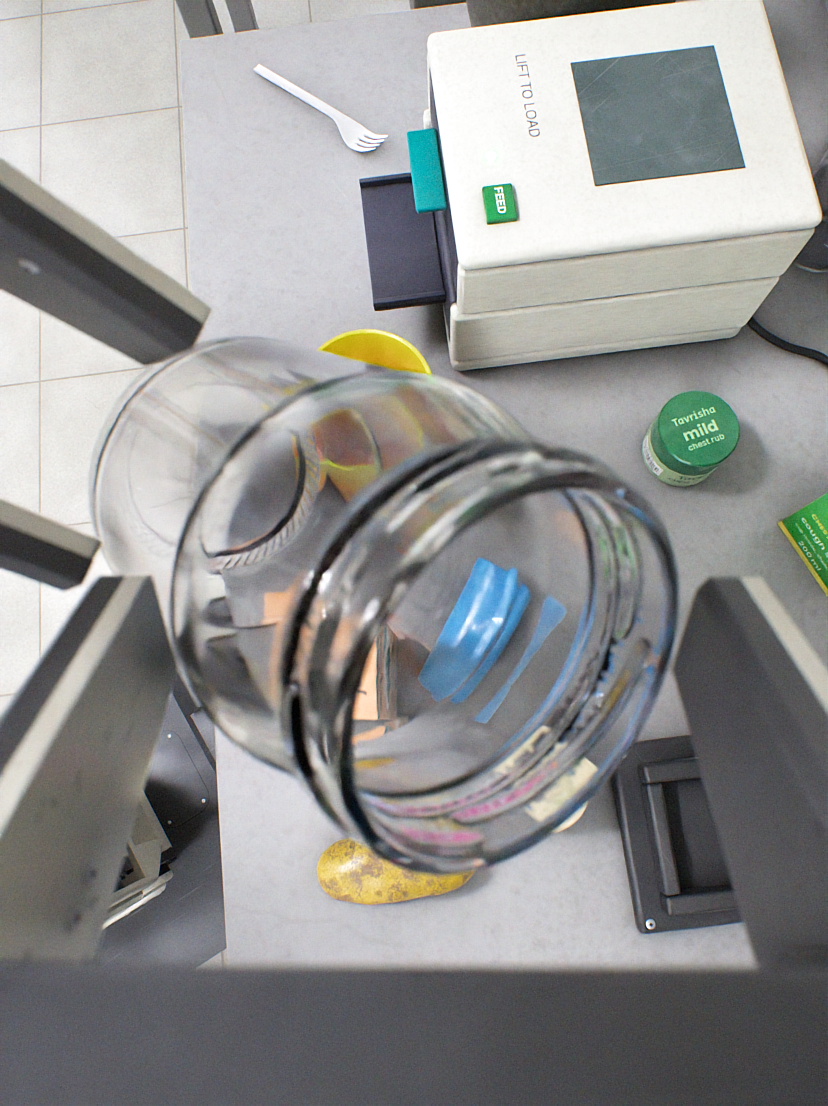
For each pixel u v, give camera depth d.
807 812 0.076
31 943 0.075
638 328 0.538
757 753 0.087
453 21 0.655
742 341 0.577
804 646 0.093
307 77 0.647
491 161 0.451
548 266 0.451
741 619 0.098
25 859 0.074
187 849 1.225
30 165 1.734
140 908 1.208
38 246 0.101
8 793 0.073
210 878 1.214
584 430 0.566
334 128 0.635
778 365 0.572
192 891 1.211
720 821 0.098
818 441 0.557
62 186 1.718
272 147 0.633
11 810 0.071
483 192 0.442
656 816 0.476
